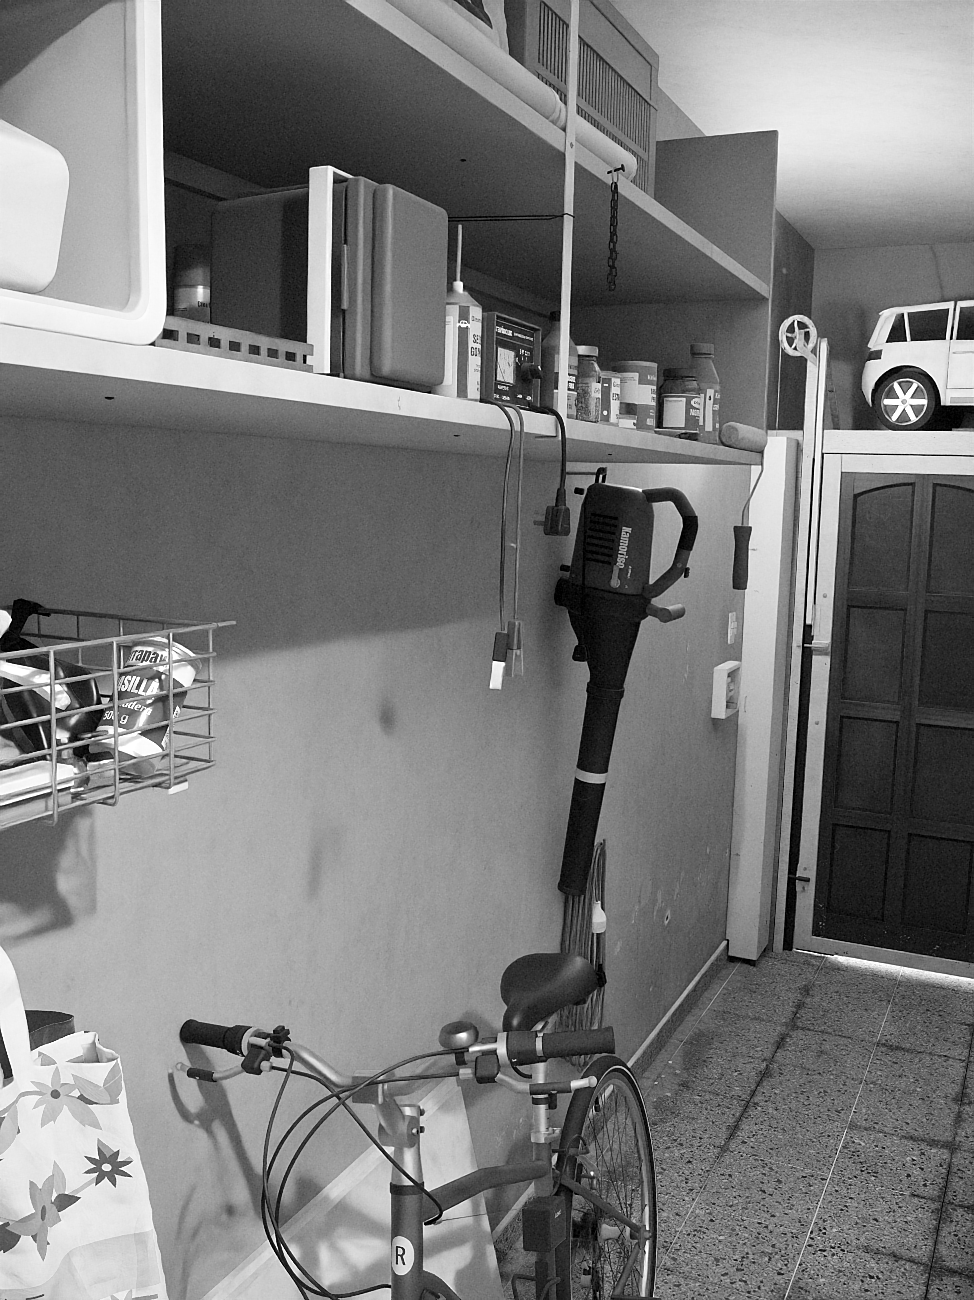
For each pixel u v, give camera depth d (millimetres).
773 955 4781
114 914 1534
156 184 823
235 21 1056
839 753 4662
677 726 3834
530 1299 2671
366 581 2038
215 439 1646
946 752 4489
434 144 1435
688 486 3738
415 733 2239
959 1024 4159
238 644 1730
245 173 1587
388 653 2125
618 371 1845
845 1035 4064
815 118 3429
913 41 2807
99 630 1472
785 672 4705
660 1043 3911
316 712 1929
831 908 4742
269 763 1822
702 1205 3054
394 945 2228
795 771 4733
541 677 2773
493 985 2662
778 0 2607
